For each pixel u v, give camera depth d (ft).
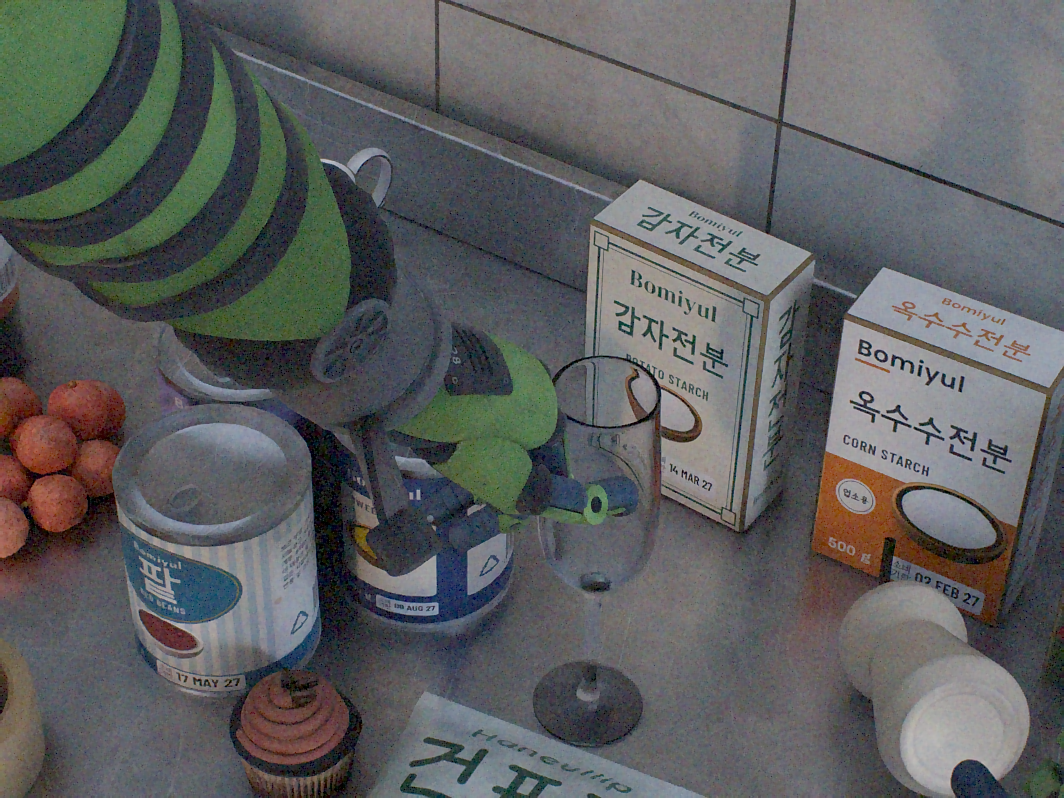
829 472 3.946
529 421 2.794
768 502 4.162
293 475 3.665
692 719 3.769
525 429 2.793
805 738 3.742
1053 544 4.113
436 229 4.814
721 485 4.073
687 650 3.891
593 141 4.590
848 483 3.936
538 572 4.030
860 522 3.975
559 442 2.897
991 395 3.650
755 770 3.687
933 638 3.523
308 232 2.094
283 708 3.523
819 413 4.383
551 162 4.569
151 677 3.817
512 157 4.580
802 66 4.182
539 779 3.501
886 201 4.245
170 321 2.102
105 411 4.133
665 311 3.919
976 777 2.848
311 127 4.860
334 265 2.176
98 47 1.684
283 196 2.026
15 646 3.865
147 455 3.692
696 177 4.484
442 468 2.756
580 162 4.644
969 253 4.201
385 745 3.712
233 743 3.561
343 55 4.871
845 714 3.785
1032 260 4.128
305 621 3.791
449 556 3.804
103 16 1.678
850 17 4.059
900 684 3.406
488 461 2.761
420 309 2.480
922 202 4.198
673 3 4.273
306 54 4.937
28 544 4.058
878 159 4.201
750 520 4.119
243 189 1.942
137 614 3.753
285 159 2.030
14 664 3.623
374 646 3.882
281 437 3.736
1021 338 3.683
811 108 4.224
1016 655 3.898
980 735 3.411
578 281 4.652
